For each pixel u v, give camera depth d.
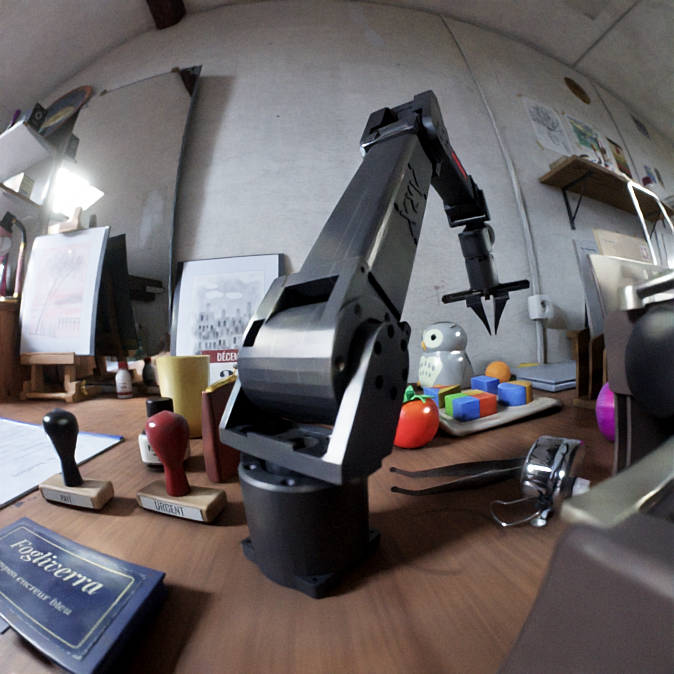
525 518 0.132
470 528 0.137
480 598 0.081
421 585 0.098
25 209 0.573
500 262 0.804
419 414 0.272
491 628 0.062
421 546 0.129
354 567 0.113
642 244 0.300
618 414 0.094
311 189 0.760
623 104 1.038
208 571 0.108
